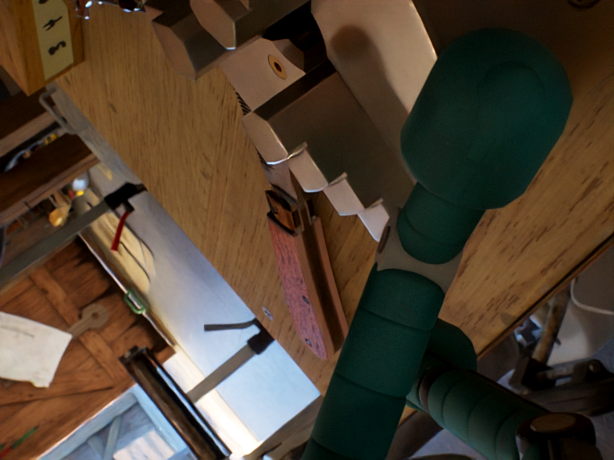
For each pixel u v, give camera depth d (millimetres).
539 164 183
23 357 5653
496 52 174
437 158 181
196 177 551
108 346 5861
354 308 483
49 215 5959
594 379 1539
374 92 224
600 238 298
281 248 466
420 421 1817
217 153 504
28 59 541
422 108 182
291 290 489
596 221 294
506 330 401
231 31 211
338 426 198
